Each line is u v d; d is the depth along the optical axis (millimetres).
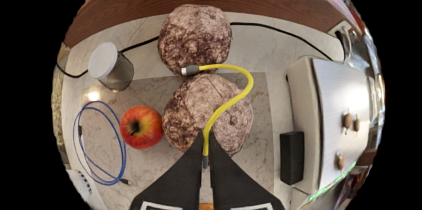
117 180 211
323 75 201
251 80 162
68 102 209
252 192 62
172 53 194
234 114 174
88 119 220
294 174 219
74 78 222
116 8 199
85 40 238
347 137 197
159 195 55
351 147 198
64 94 206
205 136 146
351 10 774
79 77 226
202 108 167
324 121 190
